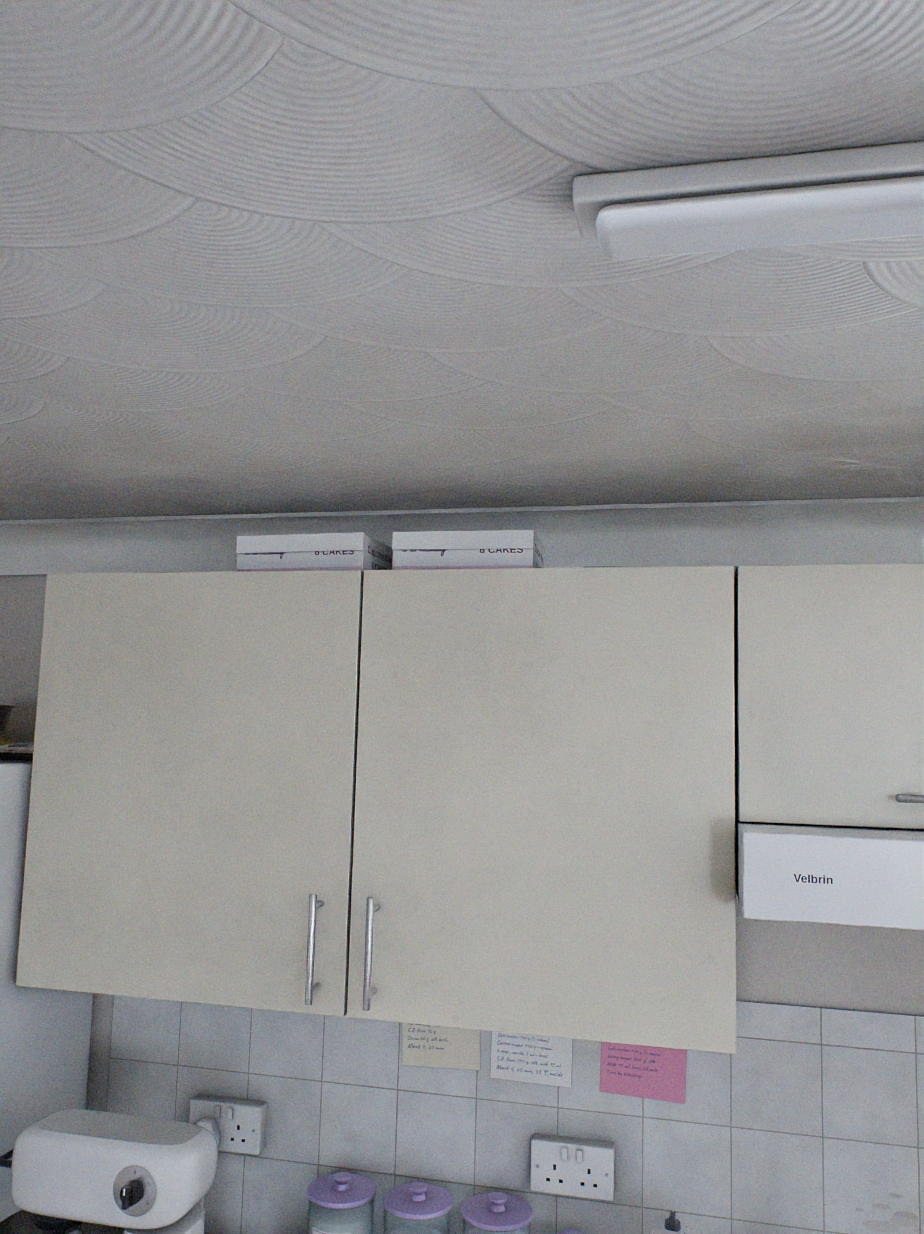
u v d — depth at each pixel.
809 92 0.648
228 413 1.342
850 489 1.654
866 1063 1.690
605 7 0.578
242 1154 1.913
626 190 0.738
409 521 1.928
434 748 1.600
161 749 1.707
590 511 1.825
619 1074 1.775
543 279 0.924
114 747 1.728
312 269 0.916
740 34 0.597
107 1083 1.999
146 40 0.616
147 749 1.713
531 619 1.589
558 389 1.215
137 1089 1.976
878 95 0.649
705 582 1.535
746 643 1.511
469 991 1.542
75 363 1.171
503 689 1.586
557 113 0.677
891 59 0.615
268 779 1.657
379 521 1.940
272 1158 1.899
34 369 1.195
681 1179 1.733
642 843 1.510
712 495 1.719
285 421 1.370
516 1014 1.522
